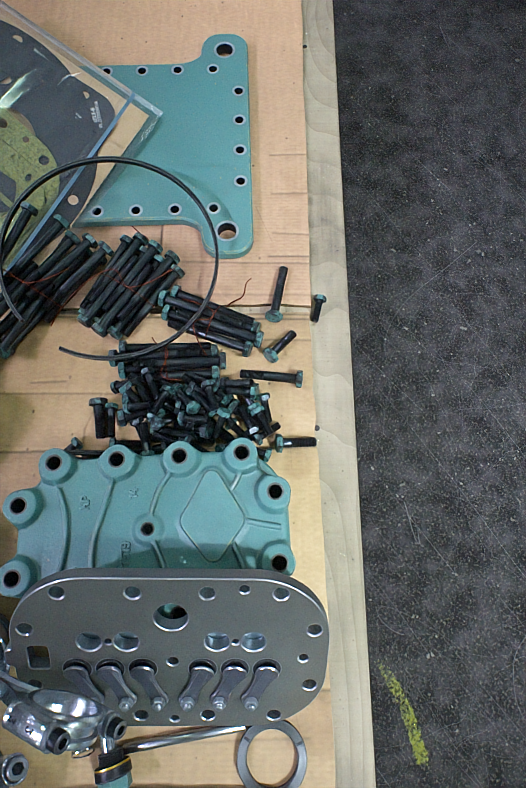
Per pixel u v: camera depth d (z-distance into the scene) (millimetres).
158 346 538
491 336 732
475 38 897
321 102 676
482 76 872
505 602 628
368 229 785
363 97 861
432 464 678
